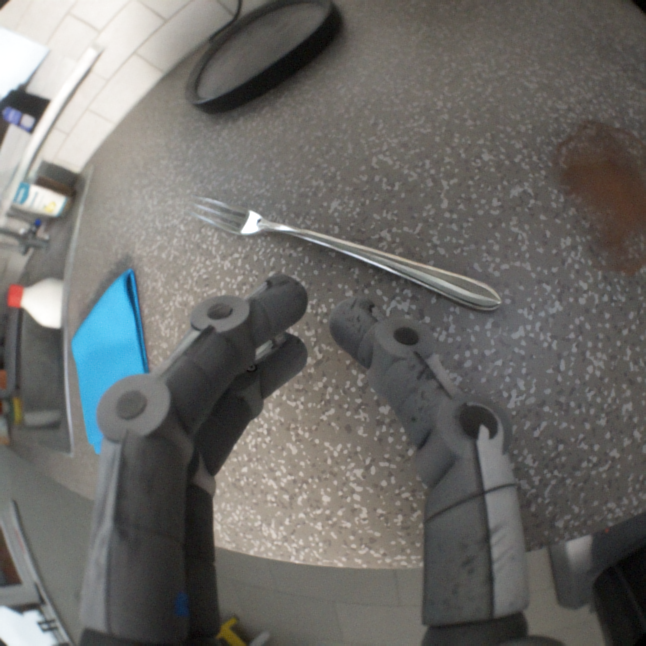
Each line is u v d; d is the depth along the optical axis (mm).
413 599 853
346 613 955
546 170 116
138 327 241
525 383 114
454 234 137
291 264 177
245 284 191
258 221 189
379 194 157
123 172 330
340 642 929
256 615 1148
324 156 177
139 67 322
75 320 336
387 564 127
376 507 136
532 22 113
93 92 325
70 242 399
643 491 73
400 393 80
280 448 165
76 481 311
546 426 106
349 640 914
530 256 119
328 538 144
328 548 143
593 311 102
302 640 1010
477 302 122
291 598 1081
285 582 1108
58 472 358
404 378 80
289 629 1053
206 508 64
